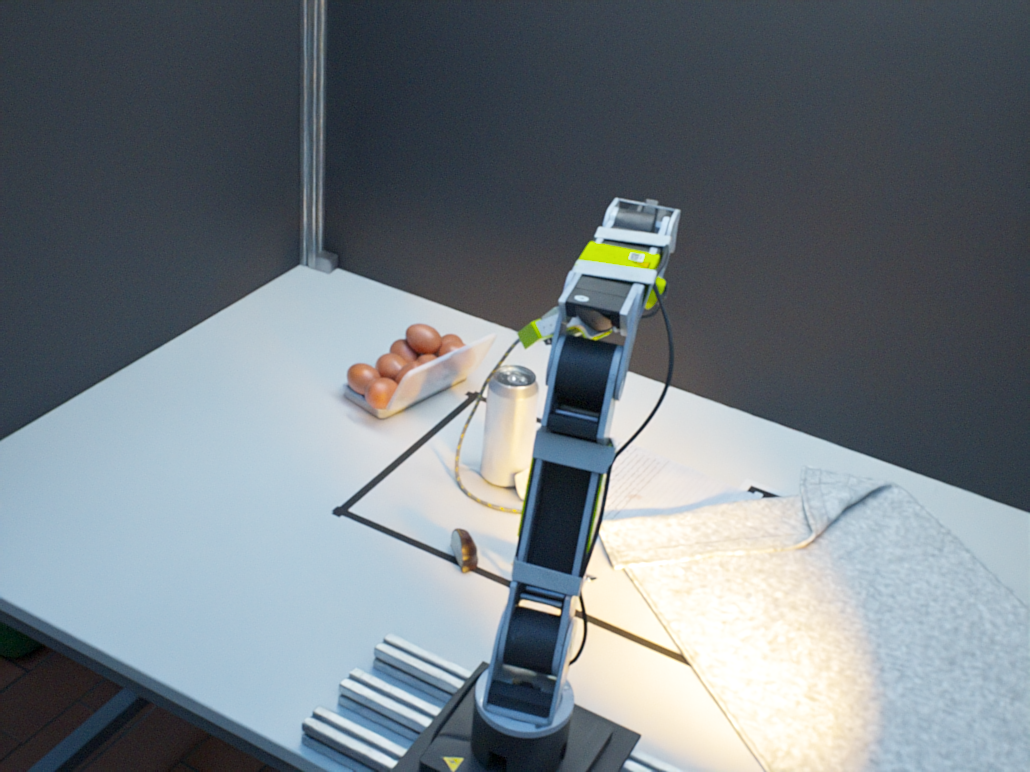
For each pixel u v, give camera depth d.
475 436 1.787
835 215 1.704
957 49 1.539
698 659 1.448
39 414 1.728
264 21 1.877
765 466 1.791
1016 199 1.582
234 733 1.327
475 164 1.945
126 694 2.089
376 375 1.802
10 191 1.556
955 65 1.548
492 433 1.650
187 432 1.733
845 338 1.774
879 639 1.504
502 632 1.187
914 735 1.380
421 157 1.988
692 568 1.582
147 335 1.875
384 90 1.967
